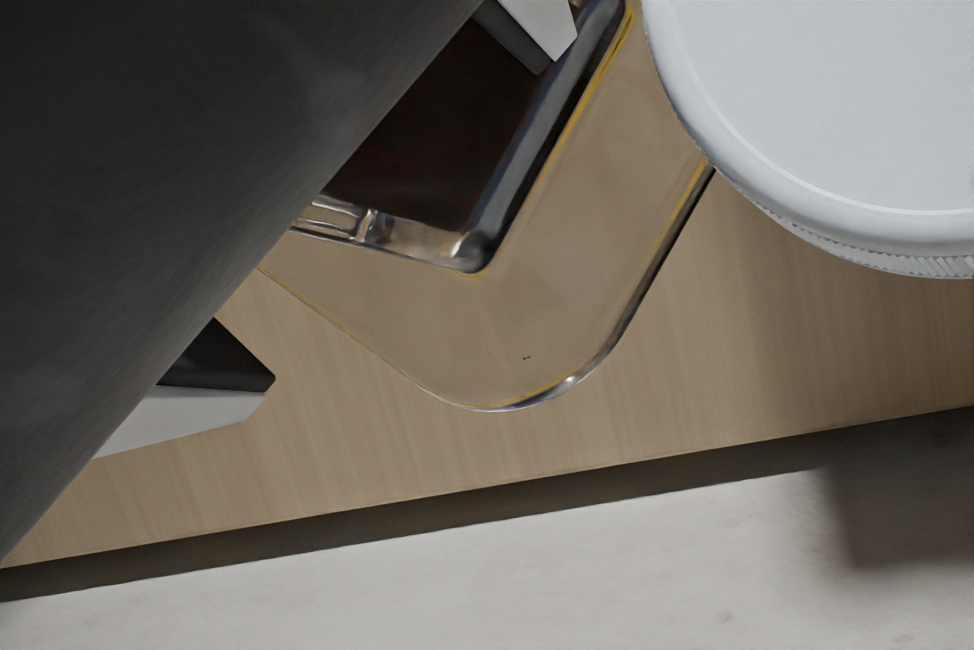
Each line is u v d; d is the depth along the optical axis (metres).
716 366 0.407
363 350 0.405
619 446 0.418
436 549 0.428
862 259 0.187
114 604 0.436
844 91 0.181
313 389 0.411
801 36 0.183
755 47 0.185
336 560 0.432
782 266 0.394
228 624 0.421
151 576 0.442
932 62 0.178
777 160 0.182
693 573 0.402
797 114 0.182
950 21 0.178
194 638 0.419
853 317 0.400
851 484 0.416
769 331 0.402
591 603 0.401
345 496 0.425
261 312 0.401
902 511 0.405
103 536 0.432
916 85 0.178
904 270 0.186
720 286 0.396
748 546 0.406
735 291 0.397
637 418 0.414
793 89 0.182
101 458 0.421
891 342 0.403
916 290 0.396
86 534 0.432
